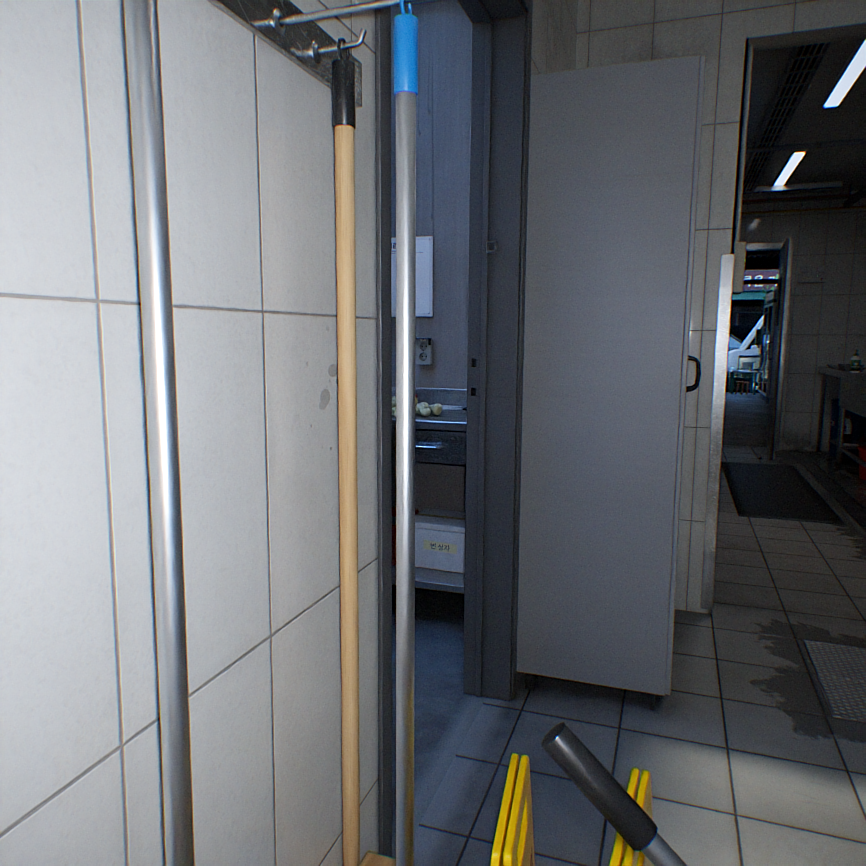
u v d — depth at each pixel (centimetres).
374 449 116.2
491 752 201.8
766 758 200.6
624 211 208.3
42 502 55.5
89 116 58.0
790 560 377.6
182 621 58.5
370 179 109.6
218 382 75.7
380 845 125.7
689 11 277.9
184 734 59.7
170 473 56.4
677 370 209.0
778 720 220.4
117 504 62.9
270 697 89.2
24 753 55.2
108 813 64.0
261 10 78.0
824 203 712.7
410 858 88.8
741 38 273.3
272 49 82.5
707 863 160.8
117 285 61.6
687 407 296.1
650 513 216.7
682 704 229.1
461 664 255.2
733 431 890.8
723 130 279.1
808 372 735.9
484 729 213.4
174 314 68.7
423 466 338.0
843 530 437.3
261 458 84.4
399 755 86.9
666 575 217.5
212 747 78.2
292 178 87.9
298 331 91.1
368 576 116.5
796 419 745.0
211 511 75.7
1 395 51.7
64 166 55.9
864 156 570.3
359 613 113.8
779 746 206.5
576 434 221.0
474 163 211.3
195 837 76.2
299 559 94.3
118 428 62.5
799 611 307.7
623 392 214.8
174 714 59.0
